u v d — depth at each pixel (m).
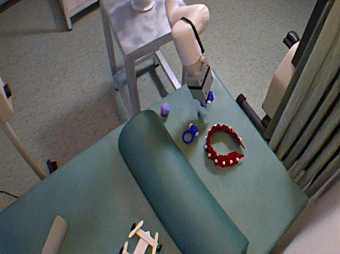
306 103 0.911
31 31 1.414
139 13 1.052
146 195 0.688
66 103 1.299
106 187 0.669
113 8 1.013
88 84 1.437
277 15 2.512
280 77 1.466
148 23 1.040
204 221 0.653
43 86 1.269
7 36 1.278
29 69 1.268
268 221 0.809
